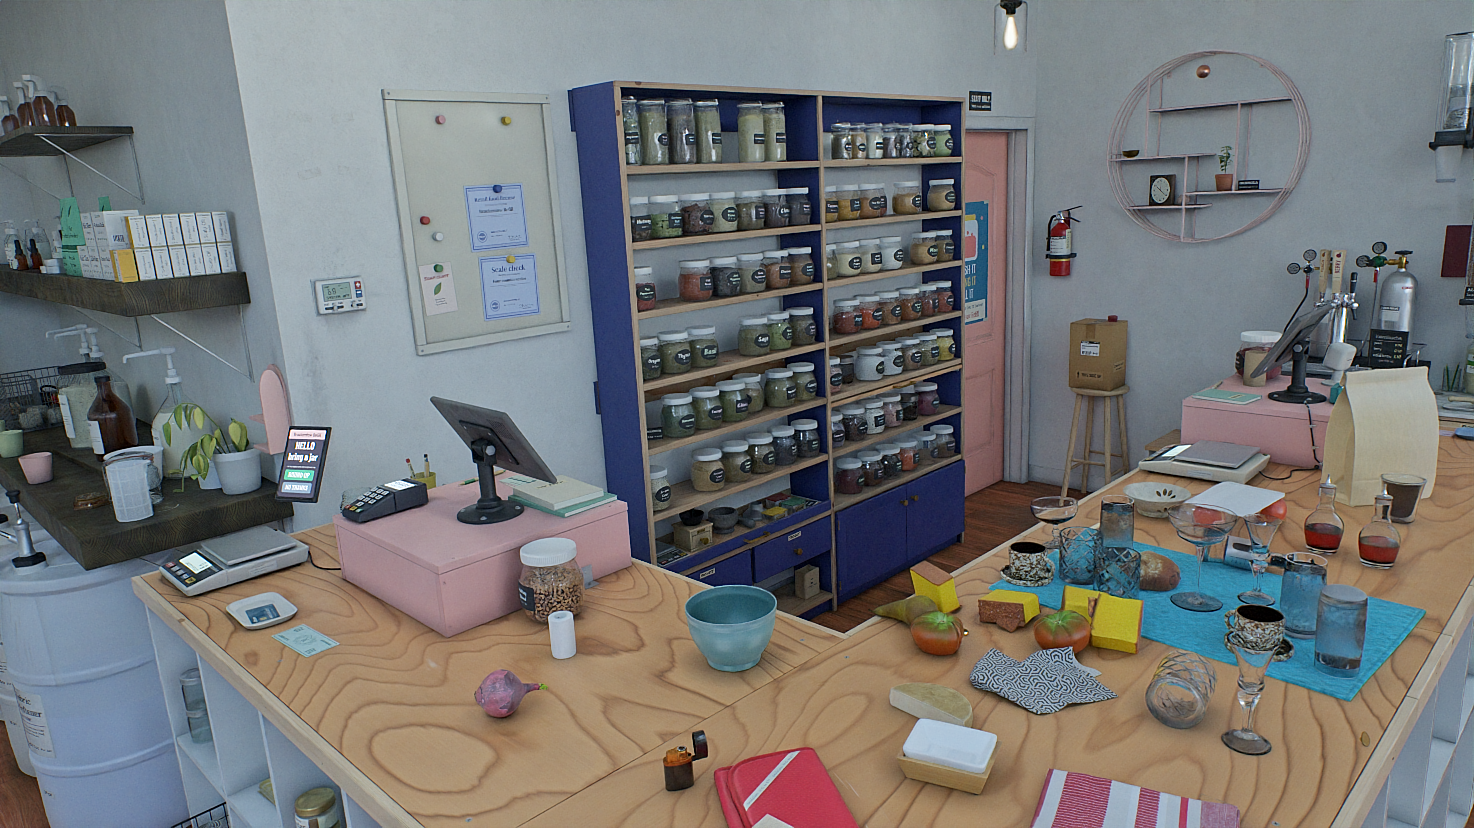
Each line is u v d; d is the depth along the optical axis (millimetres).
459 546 1902
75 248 2911
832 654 1696
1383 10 4105
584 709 1559
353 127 2673
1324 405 2614
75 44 3459
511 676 1542
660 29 3386
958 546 4799
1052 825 1200
